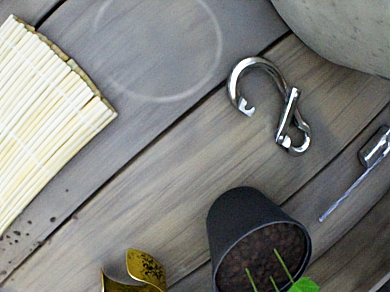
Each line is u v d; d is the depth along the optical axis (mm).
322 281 289
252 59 188
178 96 216
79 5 174
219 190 260
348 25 103
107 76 206
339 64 177
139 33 188
